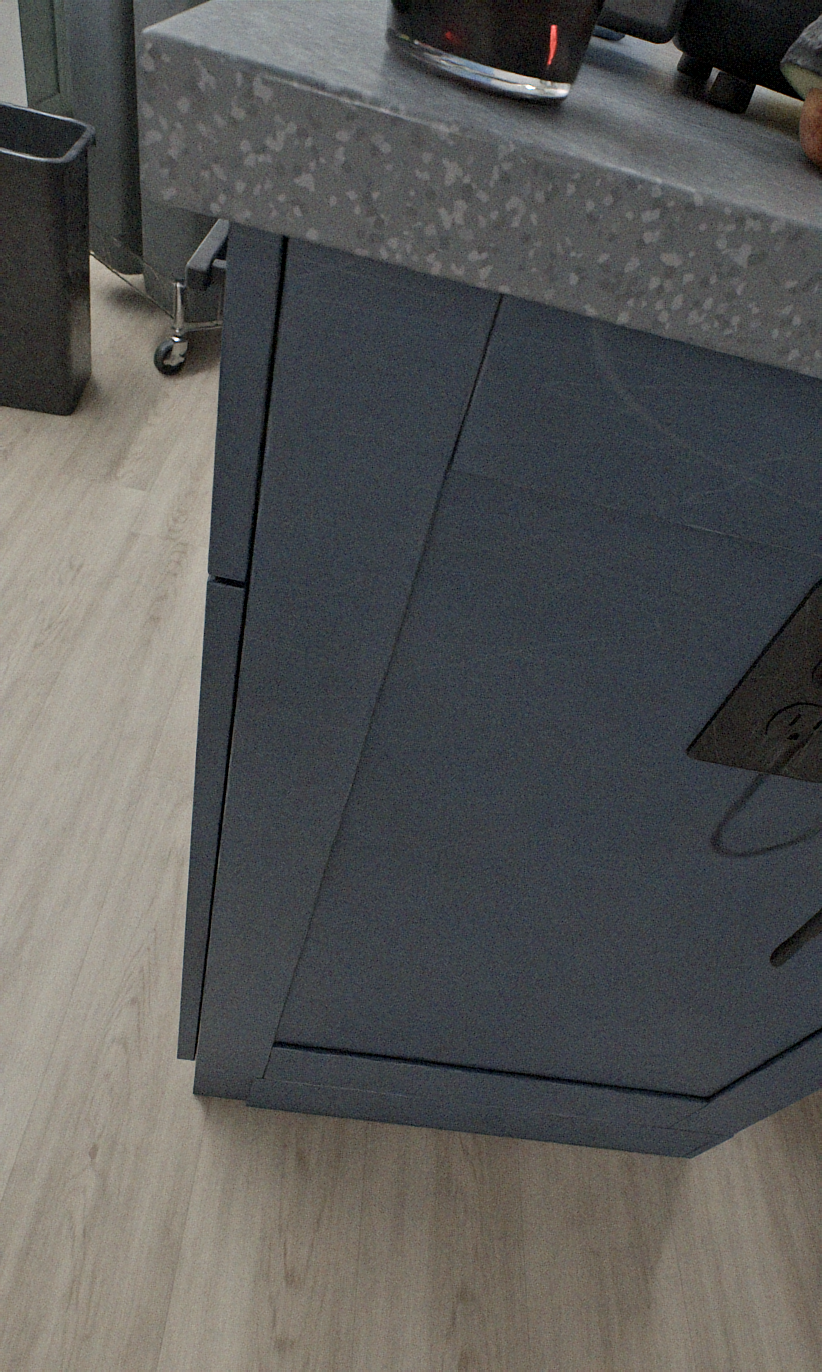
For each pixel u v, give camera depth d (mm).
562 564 332
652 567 331
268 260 253
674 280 232
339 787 440
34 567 1368
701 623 351
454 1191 855
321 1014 687
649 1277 842
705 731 398
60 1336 705
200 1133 838
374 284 249
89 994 908
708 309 237
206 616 363
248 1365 720
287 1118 867
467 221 223
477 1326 779
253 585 339
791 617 345
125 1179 795
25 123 1521
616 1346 793
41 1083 836
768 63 363
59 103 2847
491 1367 759
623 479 295
